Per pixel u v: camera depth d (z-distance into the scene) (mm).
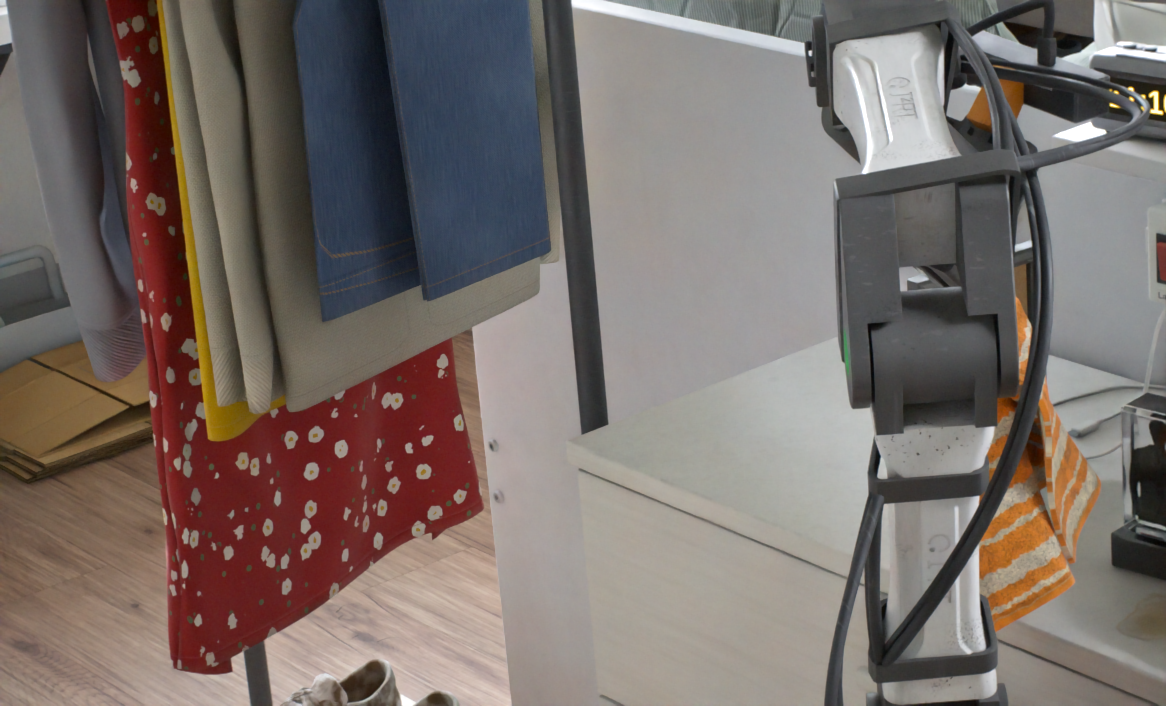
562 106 2444
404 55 2534
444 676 3716
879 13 1713
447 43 2572
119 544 4201
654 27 2908
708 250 2942
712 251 2937
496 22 2615
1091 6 5613
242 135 2527
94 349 2821
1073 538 1965
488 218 2651
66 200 2751
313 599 2968
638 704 2510
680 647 2435
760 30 2911
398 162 2610
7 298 5029
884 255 1549
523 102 2661
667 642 2448
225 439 2680
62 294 4962
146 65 2669
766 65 2789
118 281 2796
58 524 4290
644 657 2482
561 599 3344
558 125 2453
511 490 3362
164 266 2711
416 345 2745
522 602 3413
